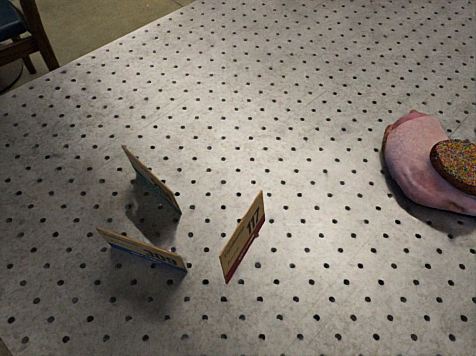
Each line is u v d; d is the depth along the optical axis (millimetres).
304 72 616
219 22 687
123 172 490
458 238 452
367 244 443
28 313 387
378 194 484
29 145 511
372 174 502
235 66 619
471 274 427
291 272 421
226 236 443
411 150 481
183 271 413
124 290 403
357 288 413
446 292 414
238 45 651
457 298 411
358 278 419
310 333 385
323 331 386
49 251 426
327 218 462
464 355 379
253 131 539
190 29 672
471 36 687
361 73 619
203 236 442
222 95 579
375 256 435
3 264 415
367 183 494
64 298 397
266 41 660
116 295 400
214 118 551
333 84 602
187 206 465
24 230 439
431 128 504
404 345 382
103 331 379
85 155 504
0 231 438
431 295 412
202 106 564
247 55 636
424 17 717
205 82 594
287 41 662
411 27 698
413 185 462
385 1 745
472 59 649
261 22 692
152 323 385
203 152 514
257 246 437
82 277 410
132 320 386
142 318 387
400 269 427
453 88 605
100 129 531
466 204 449
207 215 458
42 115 543
